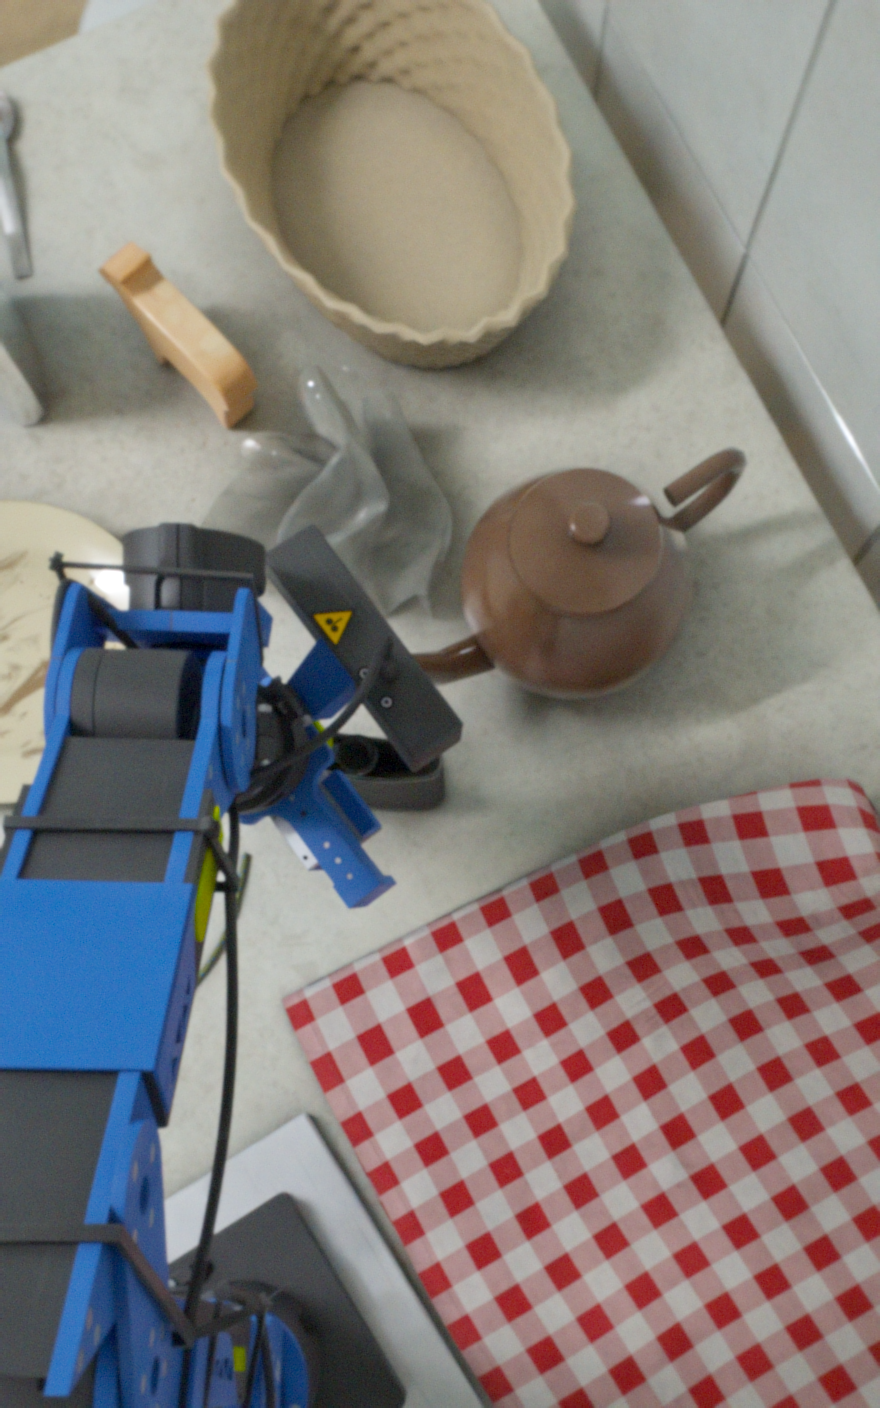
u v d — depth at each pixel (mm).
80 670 505
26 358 833
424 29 853
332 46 875
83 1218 369
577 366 881
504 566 752
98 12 1286
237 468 870
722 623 860
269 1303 612
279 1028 824
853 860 762
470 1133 808
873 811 841
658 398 879
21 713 842
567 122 903
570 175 806
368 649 629
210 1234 455
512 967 821
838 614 862
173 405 874
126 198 892
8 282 884
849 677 856
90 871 452
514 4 913
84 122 899
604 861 811
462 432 874
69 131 898
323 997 823
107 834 463
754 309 923
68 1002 412
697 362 882
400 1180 804
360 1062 815
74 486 867
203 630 549
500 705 852
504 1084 813
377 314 877
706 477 765
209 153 897
